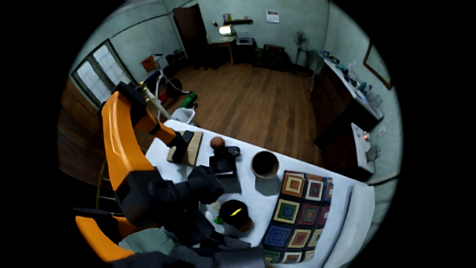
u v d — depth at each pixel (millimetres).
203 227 117
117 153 70
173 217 103
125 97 118
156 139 617
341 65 439
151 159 545
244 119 1351
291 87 1590
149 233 284
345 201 223
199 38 1918
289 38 1293
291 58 1803
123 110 109
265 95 1535
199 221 123
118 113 93
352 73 370
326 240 151
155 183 89
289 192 341
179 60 2850
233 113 1429
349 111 394
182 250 60
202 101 1676
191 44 1842
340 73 423
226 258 52
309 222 246
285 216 294
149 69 1933
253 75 1909
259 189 396
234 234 308
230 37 1640
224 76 2029
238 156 478
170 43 2031
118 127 85
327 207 246
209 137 552
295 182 353
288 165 417
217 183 251
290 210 302
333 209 238
